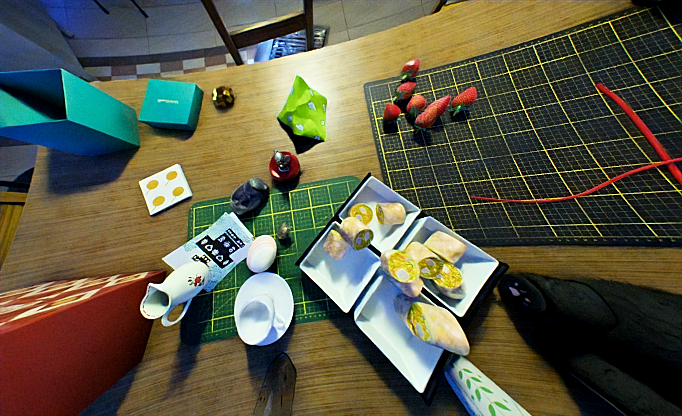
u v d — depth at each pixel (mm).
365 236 255
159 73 1473
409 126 386
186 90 428
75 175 429
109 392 331
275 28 671
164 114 418
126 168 425
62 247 393
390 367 299
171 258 316
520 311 304
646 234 317
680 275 308
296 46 1339
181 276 275
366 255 330
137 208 400
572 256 316
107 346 288
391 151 377
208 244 326
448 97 348
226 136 424
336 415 294
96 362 280
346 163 382
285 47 1220
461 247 278
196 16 1570
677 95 357
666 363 229
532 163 349
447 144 370
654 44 378
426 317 235
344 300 300
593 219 324
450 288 259
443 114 385
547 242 320
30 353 232
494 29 420
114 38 1569
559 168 344
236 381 314
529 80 385
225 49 1479
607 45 386
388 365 300
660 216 321
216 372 319
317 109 380
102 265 378
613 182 334
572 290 259
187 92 427
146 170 420
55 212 412
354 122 403
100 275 374
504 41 411
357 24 1415
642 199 327
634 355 241
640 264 312
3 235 561
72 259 386
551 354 294
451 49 420
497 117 374
